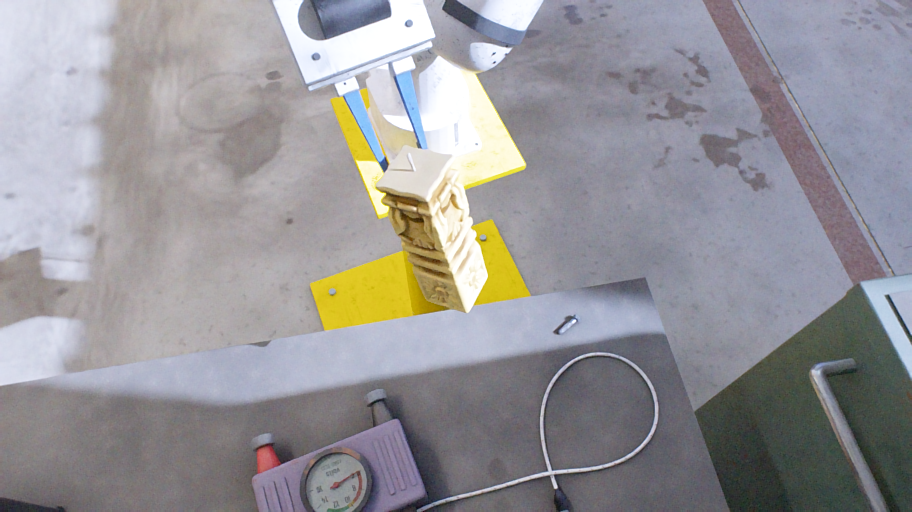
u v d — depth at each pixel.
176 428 0.757
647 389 0.772
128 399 0.775
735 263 1.742
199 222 1.826
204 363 0.795
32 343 1.657
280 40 2.166
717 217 1.812
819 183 1.862
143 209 1.849
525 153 1.927
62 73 2.107
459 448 0.742
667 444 0.741
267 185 1.884
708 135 1.950
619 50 2.125
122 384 0.784
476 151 0.894
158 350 1.643
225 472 0.733
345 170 1.906
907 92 2.022
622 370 0.784
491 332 0.810
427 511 0.710
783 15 2.193
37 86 2.081
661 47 2.129
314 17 0.500
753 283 1.712
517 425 0.754
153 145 1.960
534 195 1.855
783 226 1.795
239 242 1.793
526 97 2.032
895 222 1.797
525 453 0.738
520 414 0.760
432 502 0.714
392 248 1.777
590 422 0.754
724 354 1.619
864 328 0.708
